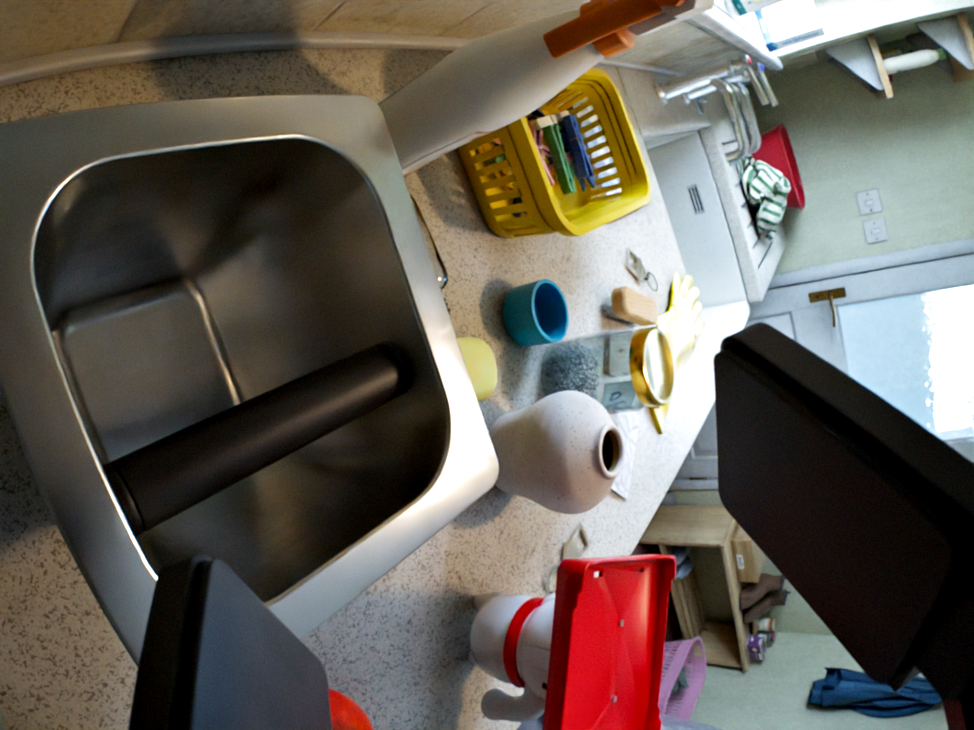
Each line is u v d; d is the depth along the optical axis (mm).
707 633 2794
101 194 145
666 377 495
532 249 548
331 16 340
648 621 371
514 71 270
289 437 179
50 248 142
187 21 262
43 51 208
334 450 254
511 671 352
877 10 1023
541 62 267
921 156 1485
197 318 287
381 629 354
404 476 219
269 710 52
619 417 634
